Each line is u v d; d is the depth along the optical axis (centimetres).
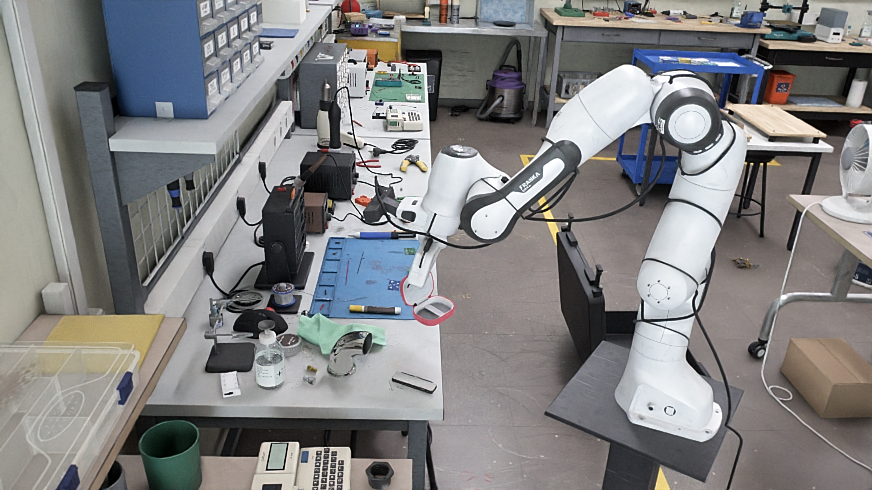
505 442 245.2
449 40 625.7
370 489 124.6
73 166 121.2
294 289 183.0
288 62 185.9
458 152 137.1
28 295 107.9
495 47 629.4
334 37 432.2
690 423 145.3
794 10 622.3
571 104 127.8
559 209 438.2
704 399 145.2
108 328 107.0
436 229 141.6
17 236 104.5
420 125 312.6
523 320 318.3
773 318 291.4
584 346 257.2
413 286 150.1
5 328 102.0
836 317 332.8
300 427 146.4
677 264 130.1
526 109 648.2
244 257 198.0
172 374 148.6
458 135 569.8
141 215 152.6
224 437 228.6
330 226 219.2
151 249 145.4
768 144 368.7
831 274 373.3
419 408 142.1
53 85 113.7
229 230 192.4
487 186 134.1
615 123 124.7
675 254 130.8
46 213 111.9
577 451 242.7
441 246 146.0
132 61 125.7
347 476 121.3
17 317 105.0
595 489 227.1
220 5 137.1
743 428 257.4
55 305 110.6
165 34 123.8
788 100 622.0
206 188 200.7
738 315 330.6
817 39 600.2
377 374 151.7
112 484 117.4
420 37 623.9
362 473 128.0
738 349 304.5
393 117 312.3
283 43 201.7
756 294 349.8
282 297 171.6
